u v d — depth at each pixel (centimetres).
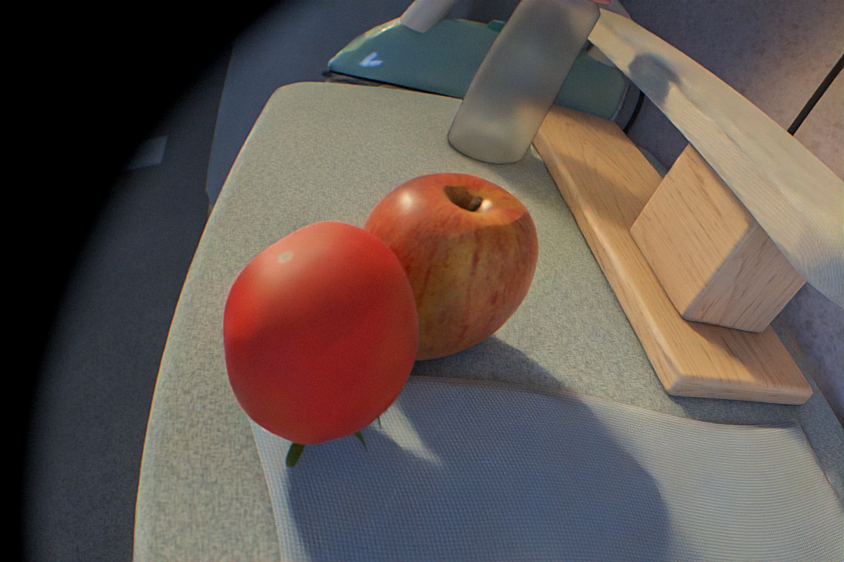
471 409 20.3
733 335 30.7
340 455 16.5
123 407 81.1
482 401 20.8
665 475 23.9
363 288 12.1
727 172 22.9
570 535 19.9
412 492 17.4
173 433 13.3
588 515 20.8
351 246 12.1
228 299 11.3
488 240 16.3
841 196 23.9
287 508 14.6
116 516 72.4
